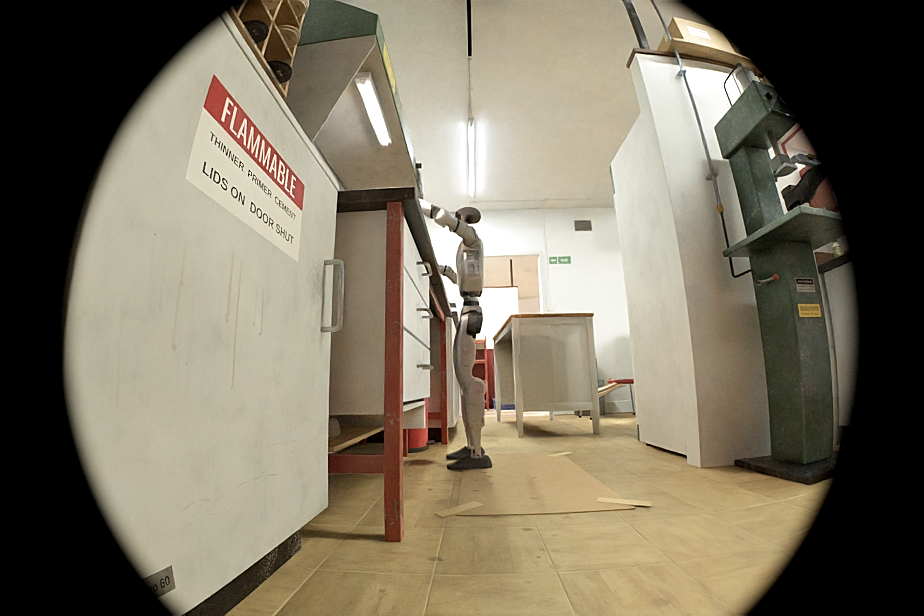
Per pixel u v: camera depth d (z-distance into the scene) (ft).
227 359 1.510
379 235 3.117
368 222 3.141
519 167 12.298
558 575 2.038
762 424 4.403
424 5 6.392
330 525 2.920
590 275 14.720
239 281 1.607
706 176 4.946
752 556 1.906
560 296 14.639
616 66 7.878
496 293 19.995
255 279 1.740
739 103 4.149
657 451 5.729
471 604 1.770
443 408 7.443
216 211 1.431
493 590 1.906
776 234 3.714
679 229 4.873
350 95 4.408
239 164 1.575
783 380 3.886
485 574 2.101
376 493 3.907
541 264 14.842
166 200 1.145
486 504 3.438
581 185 13.437
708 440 4.415
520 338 8.394
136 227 1.017
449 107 9.415
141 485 0.996
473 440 5.086
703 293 4.717
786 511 2.486
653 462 4.944
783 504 2.660
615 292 14.564
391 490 2.657
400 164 6.007
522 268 23.084
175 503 1.139
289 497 1.979
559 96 8.989
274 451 1.859
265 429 1.787
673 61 5.350
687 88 5.116
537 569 2.132
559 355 8.350
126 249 0.981
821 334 3.654
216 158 1.406
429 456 6.072
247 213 1.659
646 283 6.156
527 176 12.856
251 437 1.659
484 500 3.567
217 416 1.423
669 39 5.299
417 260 3.863
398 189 2.999
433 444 7.372
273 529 1.778
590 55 7.612
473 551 2.431
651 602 1.645
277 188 1.938
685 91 5.240
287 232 2.065
